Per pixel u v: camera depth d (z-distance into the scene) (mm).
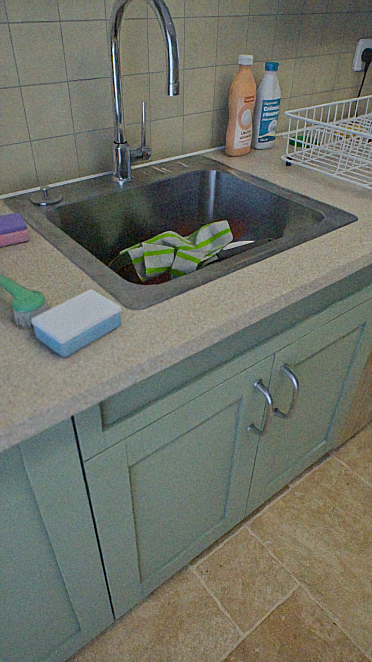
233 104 1106
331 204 936
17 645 793
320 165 1137
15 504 600
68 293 656
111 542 802
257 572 1228
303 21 1201
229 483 1021
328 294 860
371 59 1393
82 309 570
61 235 800
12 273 699
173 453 796
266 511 1370
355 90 1477
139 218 1045
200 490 946
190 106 1115
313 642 1099
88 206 950
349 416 1339
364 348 1110
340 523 1343
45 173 973
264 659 1070
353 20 1313
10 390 500
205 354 702
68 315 559
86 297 591
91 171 1037
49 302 637
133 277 960
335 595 1184
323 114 1438
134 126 1048
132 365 535
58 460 597
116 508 753
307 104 1370
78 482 650
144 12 932
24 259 734
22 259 734
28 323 581
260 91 1153
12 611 728
